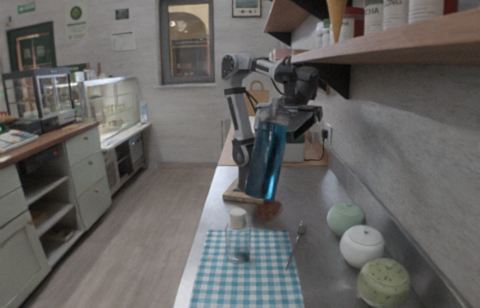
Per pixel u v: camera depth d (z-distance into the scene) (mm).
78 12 2999
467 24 145
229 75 791
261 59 748
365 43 320
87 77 2604
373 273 429
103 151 2383
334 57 496
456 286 362
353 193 842
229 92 830
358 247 517
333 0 501
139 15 3028
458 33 155
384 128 658
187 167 3654
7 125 1640
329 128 1138
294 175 1061
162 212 2521
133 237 2109
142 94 3354
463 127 369
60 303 1371
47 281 1529
